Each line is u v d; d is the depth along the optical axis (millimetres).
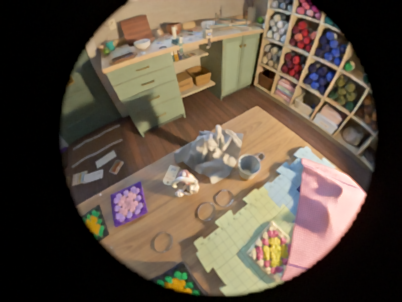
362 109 1185
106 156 1468
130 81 1156
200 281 336
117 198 477
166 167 572
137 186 510
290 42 1470
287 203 469
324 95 1413
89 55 1184
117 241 390
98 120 1672
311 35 1242
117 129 1717
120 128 1743
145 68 1137
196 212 464
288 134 683
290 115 1889
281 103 1994
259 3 1802
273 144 645
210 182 532
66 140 1494
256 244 388
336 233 383
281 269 337
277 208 460
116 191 501
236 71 1865
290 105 1876
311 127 1746
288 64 1625
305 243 380
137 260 360
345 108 1325
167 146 1563
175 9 1438
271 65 1846
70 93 1261
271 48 1769
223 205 479
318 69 1388
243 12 1947
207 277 344
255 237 406
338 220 405
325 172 535
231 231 418
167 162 587
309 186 492
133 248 383
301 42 1377
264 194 492
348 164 1389
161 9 1355
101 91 1497
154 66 1206
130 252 374
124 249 377
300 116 1827
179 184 527
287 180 523
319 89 1458
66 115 1348
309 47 1322
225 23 1556
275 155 607
